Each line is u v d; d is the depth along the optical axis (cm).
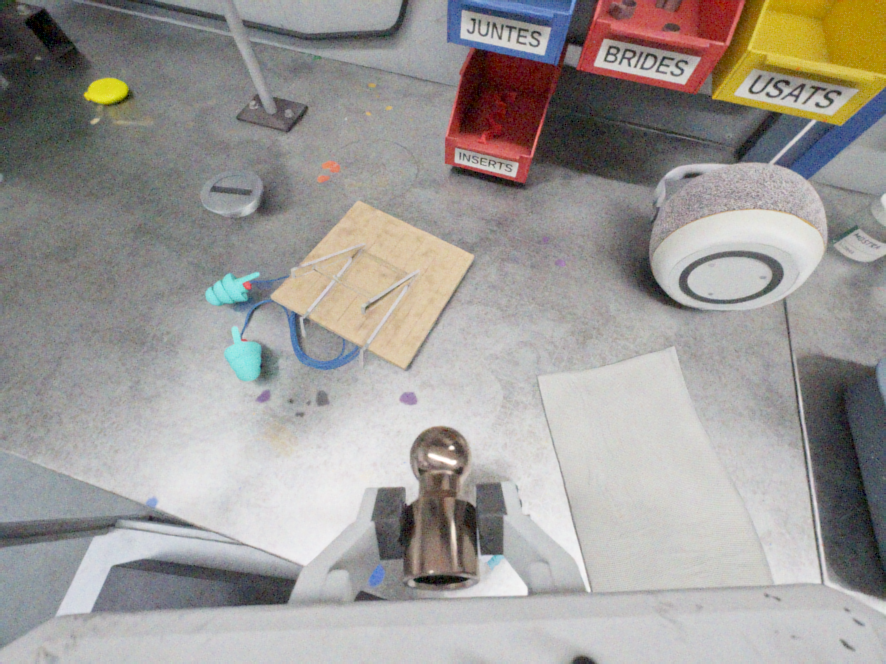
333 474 29.5
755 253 28.4
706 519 28.8
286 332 35.1
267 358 33.8
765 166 29.7
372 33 49.8
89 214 40.7
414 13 47.1
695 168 37.8
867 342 39.1
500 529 11.5
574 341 35.7
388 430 31.3
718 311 35.3
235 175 41.9
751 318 37.6
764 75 27.5
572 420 32.0
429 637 7.3
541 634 7.3
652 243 35.1
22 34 51.0
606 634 7.2
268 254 39.1
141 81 52.0
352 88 53.0
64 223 40.0
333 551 10.3
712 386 34.1
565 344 35.5
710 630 7.2
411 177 45.2
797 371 37.3
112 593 77.0
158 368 33.0
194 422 31.0
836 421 35.1
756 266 29.4
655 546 27.8
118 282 36.9
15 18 49.1
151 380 32.5
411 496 29.0
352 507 28.5
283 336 34.9
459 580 11.7
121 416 31.0
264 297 36.7
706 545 28.0
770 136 44.8
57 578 97.9
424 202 43.3
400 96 52.5
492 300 37.5
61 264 37.6
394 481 29.5
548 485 29.7
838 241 43.7
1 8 50.0
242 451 30.1
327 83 53.3
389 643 7.3
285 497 28.7
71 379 32.3
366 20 49.6
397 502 12.0
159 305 35.9
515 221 42.5
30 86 50.6
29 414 30.8
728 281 31.7
